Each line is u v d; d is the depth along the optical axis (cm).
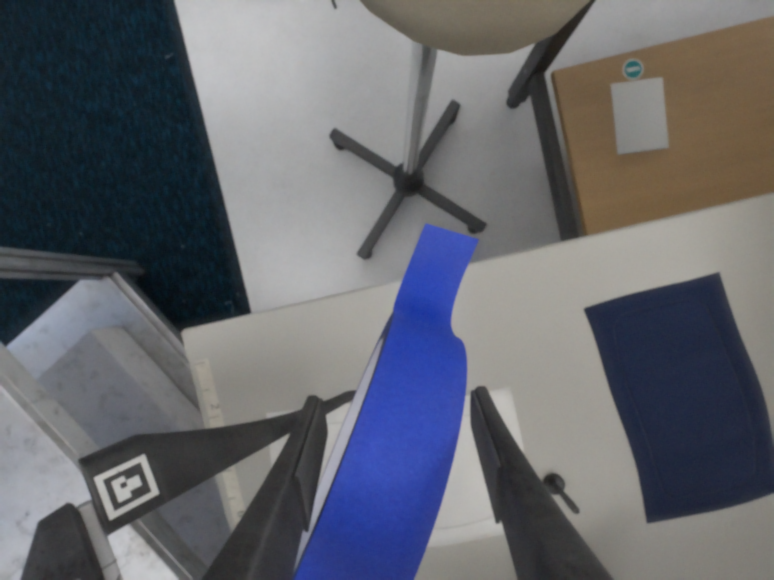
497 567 35.8
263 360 35.3
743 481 35.2
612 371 35.0
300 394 35.4
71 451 55.2
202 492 87.9
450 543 35.7
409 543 8.7
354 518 8.7
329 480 16.4
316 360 35.3
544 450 35.4
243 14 108.7
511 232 110.1
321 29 108.7
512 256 34.8
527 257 34.8
